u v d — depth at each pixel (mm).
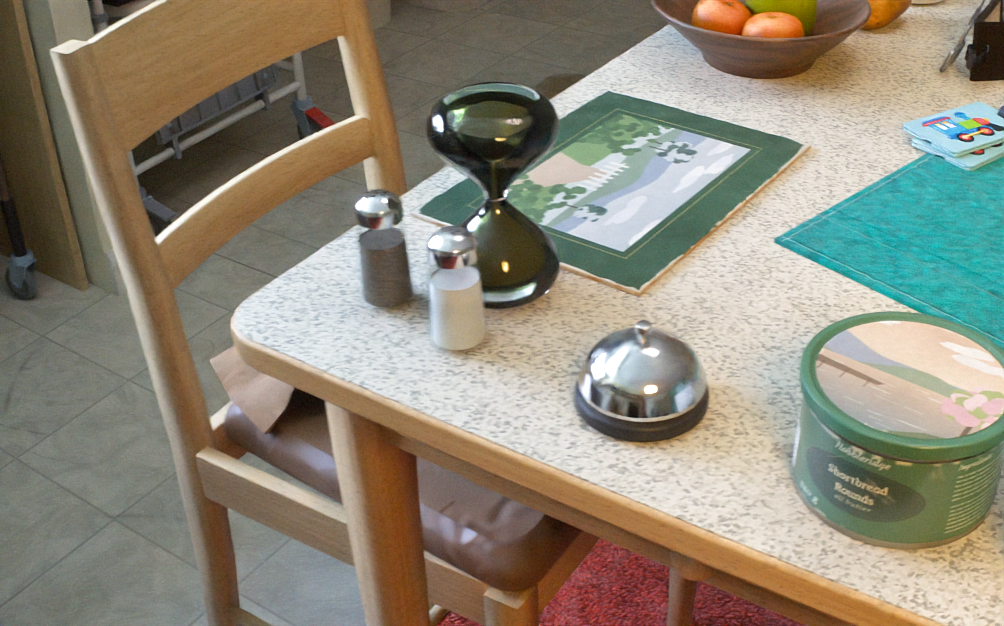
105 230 2239
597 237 952
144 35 1120
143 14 1120
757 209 989
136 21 1108
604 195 1007
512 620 1062
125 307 2268
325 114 2933
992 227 946
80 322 2232
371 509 992
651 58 1255
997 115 1088
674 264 920
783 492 713
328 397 838
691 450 748
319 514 1163
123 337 2186
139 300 1151
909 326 713
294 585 1670
